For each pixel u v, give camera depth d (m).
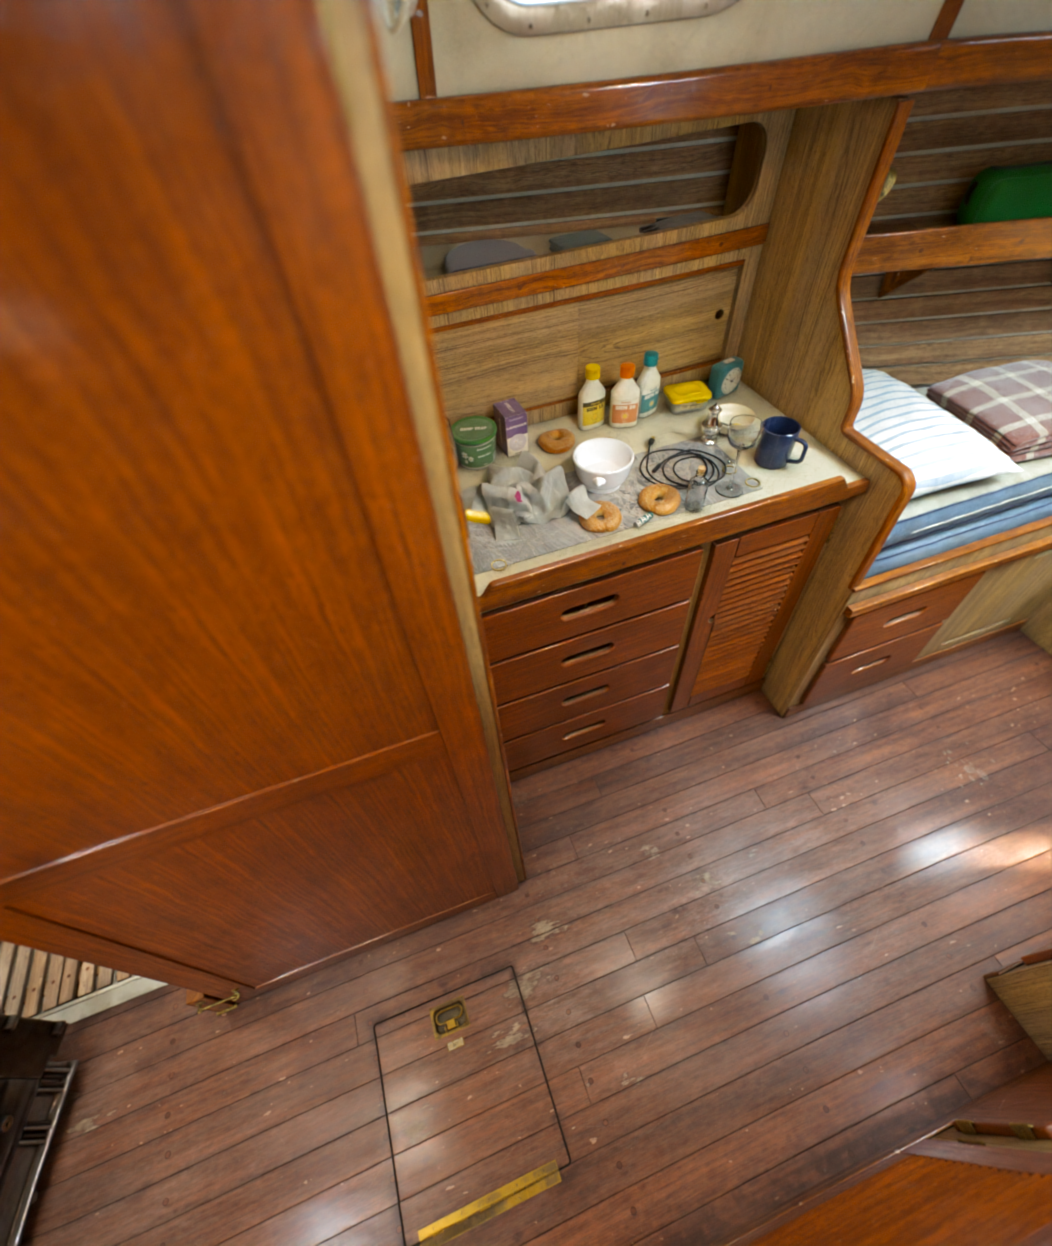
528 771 1.742
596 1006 1.379
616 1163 1.207
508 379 1.357
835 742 1.774
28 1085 1.219
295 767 0.778
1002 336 1.628
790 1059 1.296
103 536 0.455
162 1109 1.314
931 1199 0.858
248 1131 1.279
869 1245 0.802
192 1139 1.278
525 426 1.336
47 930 0.853
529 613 1.178
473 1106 1.278
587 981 1.413
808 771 1.720
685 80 0.918
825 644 1.547
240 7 0.286
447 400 1.342
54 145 0.301
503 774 1.050
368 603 0.606
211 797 0.761
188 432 0.421
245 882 0.973
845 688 1.802
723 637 1.551
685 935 1.463
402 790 0.928
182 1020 1.419
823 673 1.647
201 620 0.547
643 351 1.438
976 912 1.460
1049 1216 0.669
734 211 1.383
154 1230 1.194
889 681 1.900
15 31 0.271
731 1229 1.141
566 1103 1.271
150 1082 1.346
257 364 0.404
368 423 0.459
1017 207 1.302
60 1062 1.319
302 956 1.348
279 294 0.378
